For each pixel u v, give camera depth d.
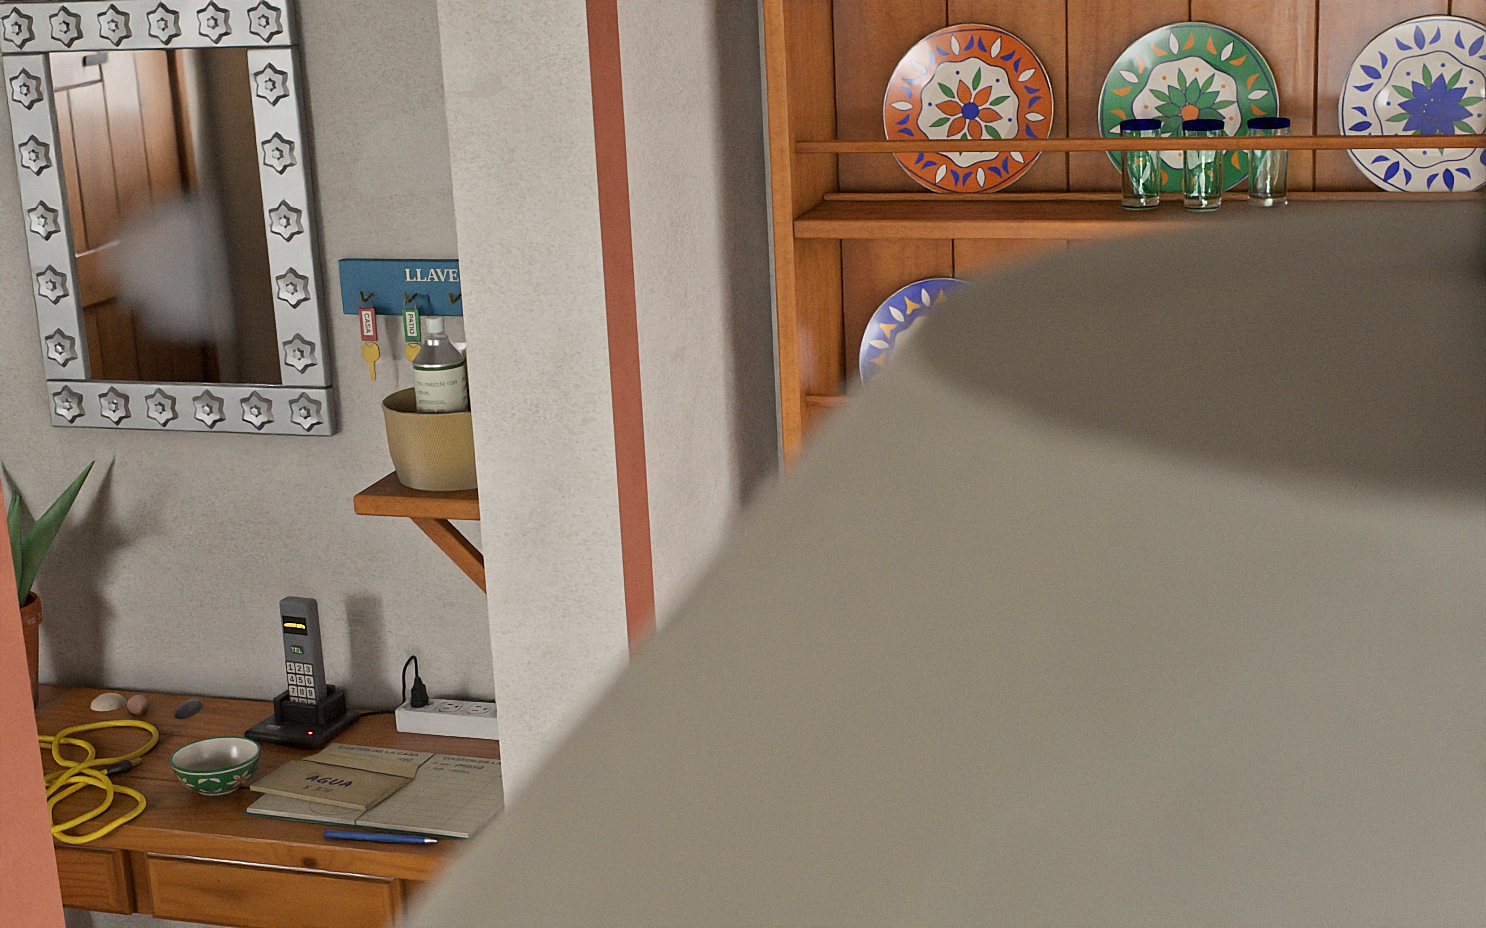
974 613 0.081
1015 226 2.371
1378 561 0.072
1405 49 2.364
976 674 0.079
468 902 0.101
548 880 0.094
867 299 2.638
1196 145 2.307
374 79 2.782
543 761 0.109
